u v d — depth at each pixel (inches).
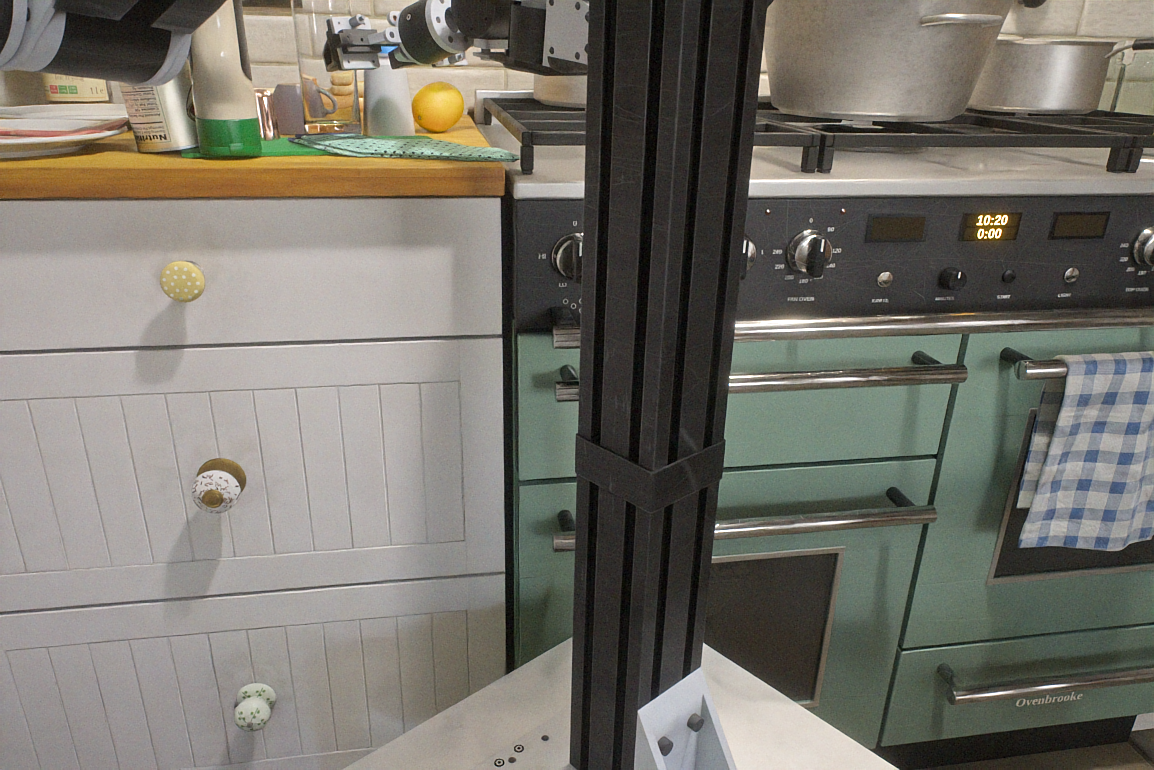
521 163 31.68
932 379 33.81
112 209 29.68
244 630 37.25
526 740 27.29
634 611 19.20
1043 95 46.83
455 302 33.12
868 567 40.21
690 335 17.02
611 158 16.26
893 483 38.54
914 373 33.63
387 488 35.77
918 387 36.76
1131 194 34.76
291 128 38.85
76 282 30.41
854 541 39.45
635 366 17.31
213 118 29.77
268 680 38.47
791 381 32.74
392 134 38.28
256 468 34.39
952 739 49.76
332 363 33.22
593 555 20.31
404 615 38.42
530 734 27.53
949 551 40.70
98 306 30.86
